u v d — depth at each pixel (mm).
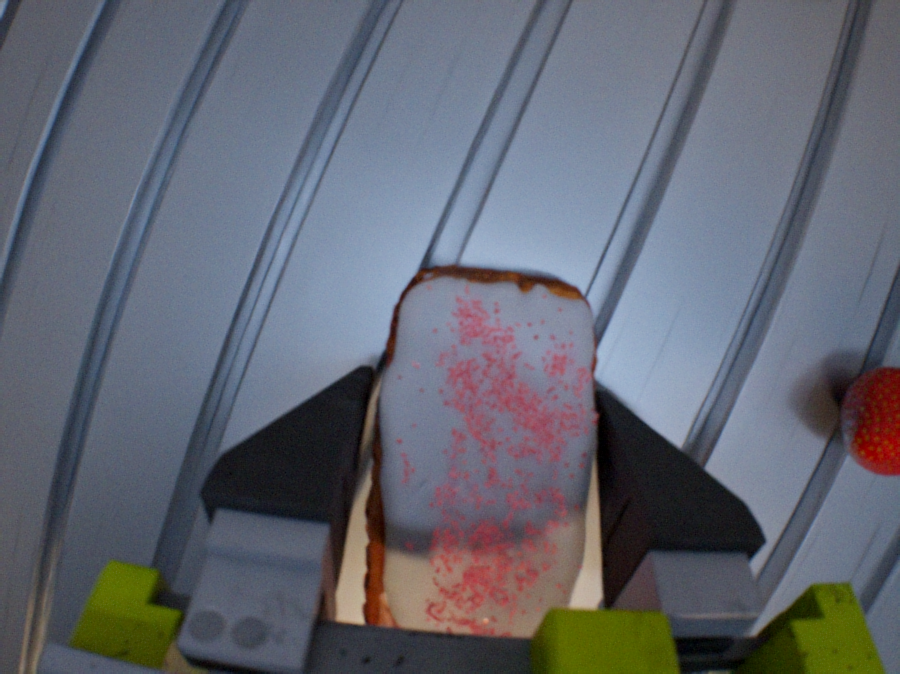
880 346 173
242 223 177
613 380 174
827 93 172
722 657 106
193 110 186
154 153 177
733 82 163
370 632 96
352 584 185
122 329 182
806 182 174
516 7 165
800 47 160
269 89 172
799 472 173
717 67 163
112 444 186
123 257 184
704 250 169
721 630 100
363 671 90
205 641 87
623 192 169
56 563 206
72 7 173
